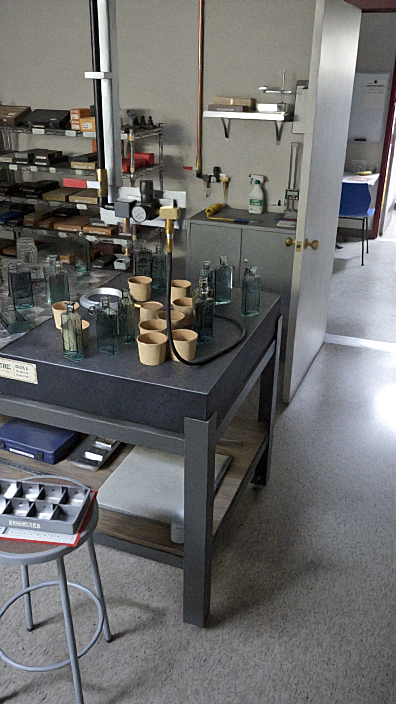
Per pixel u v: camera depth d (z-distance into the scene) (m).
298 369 3.721
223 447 2.633
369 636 2.178
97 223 4.042
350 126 6.718
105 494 2.313
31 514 1.726
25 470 2.455
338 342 4.458
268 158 4.121
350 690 1.990
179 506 2.259
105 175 1.653
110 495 2.310
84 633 2.173
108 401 1.921
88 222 4.147
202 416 1.815
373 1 3.548
